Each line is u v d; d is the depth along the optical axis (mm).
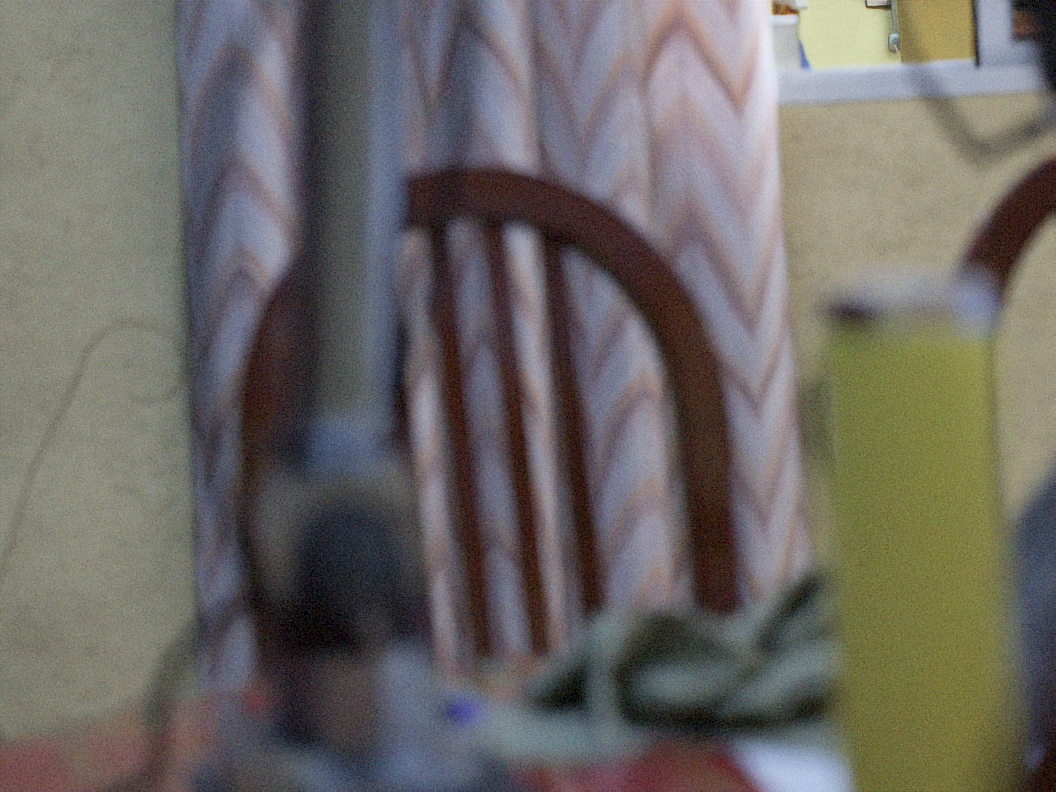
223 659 2886
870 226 3028
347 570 1027
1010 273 1796
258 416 1672
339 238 1059
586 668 1325
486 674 1453
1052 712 469
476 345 2888
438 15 2885
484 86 2827
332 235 1060
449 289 1719
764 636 1391
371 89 1057
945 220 3045
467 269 2890
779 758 1214
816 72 3077
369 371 1067
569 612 2977
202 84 2819
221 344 2838
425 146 2877
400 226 1028
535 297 2861
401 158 1029
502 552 2885
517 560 1701
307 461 1056
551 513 2891
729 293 2916
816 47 9537
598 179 2864
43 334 2863
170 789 1229
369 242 1062
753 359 2921
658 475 2905
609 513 2909
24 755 1314
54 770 1270
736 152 2894
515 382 1717
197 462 2887
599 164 2861
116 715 1397
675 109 2934
